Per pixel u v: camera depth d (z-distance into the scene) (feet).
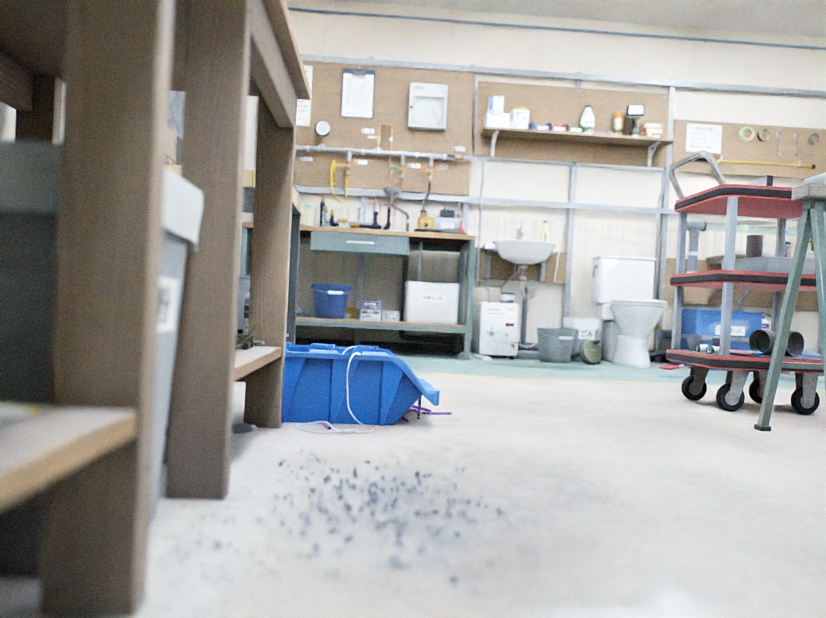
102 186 2.140
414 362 13.023
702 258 16.846
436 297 14.804
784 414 8.030
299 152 16.008
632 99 16.499
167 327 3.030
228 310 3.461
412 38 16.368
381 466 4.361
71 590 2.151
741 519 3.603
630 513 3.611
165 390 3.106
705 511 3.721
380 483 3.970
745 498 4.044
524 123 15.929
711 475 4.611
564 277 16.503
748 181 16.886
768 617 2.406
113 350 2.148
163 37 2.175
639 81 16.490
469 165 16.240
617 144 16.468
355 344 16.241
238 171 3.456
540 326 16.638
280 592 2.411
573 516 3.505
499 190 16.536
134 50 2.140
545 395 8.738
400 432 5.629
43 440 1.654
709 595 2.575
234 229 3.458
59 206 2.133
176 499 3.456
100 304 2.144
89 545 2.152
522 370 12.421
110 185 2.141
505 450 5.106
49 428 1.801
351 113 16.008
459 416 6.641
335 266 16.336
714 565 2.897
